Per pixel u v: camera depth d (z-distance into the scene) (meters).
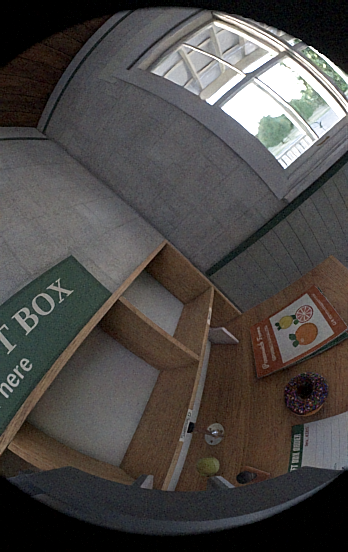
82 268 0.444
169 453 0.171
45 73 0.331
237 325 0.613
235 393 0.373
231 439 0.251
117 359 0.378
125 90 0.532
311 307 0.358
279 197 0.643
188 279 0.625
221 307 0.646
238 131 0.563
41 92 0.464
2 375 0.160
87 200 0.684
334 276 0.347
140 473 0.148
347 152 0.351
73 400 0.243
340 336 0.229
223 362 0.517
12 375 0.175
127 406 0.308
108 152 0.771
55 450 0.114
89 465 0.126
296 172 0.567
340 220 0.552
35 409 0.176
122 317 0.338
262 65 0.297
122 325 0.355
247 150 0.581
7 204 0.364
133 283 0.580
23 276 0.325
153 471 0.144
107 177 0.859
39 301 0.305
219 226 0.833
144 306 0.551
